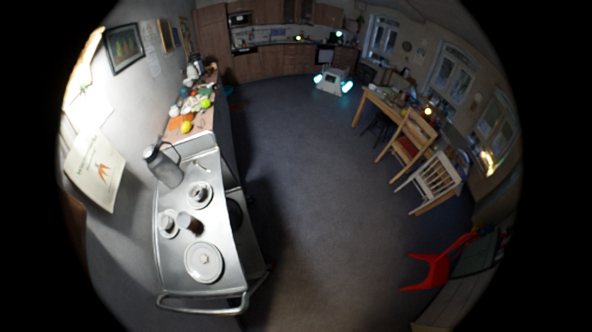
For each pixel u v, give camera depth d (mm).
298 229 1305
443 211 1277
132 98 451
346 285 953
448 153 928
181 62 1223
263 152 1857
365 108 2627
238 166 1719
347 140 2030
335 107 2552
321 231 1292
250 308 810
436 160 935
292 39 2964
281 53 2778
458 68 1019
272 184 1590
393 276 927
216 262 429
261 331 652
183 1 764
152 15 327
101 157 209
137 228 369
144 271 274
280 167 1726
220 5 1383
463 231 969
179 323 221
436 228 1152
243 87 3024
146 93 601
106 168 236
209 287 364
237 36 2449
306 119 2285
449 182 821
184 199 583
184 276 368
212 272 402
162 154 505
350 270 1042
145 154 427
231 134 1868
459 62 911
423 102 2199
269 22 2207
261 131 2093
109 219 208
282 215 1386
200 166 702
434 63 1551
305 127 2164
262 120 2250
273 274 1039
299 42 2699
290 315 787
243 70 2809
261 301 867
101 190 185
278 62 2949
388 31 2247
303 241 1235
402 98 1301
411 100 1487
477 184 1143
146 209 490
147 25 341
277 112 2385
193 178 656
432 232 1134
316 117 2328
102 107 207
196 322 326
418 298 645
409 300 676
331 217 1375
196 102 993
